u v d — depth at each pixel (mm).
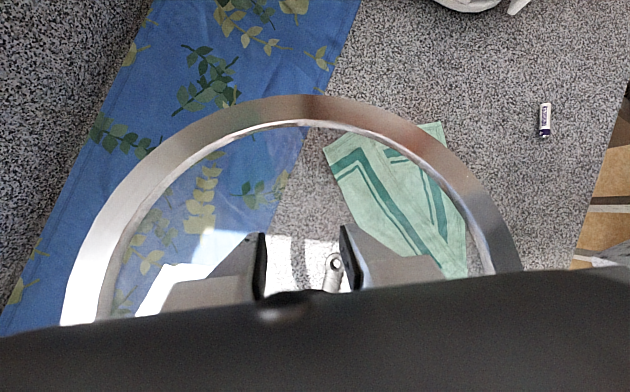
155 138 271
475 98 302
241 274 61
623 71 319
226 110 123
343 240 88
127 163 268
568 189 306
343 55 292
